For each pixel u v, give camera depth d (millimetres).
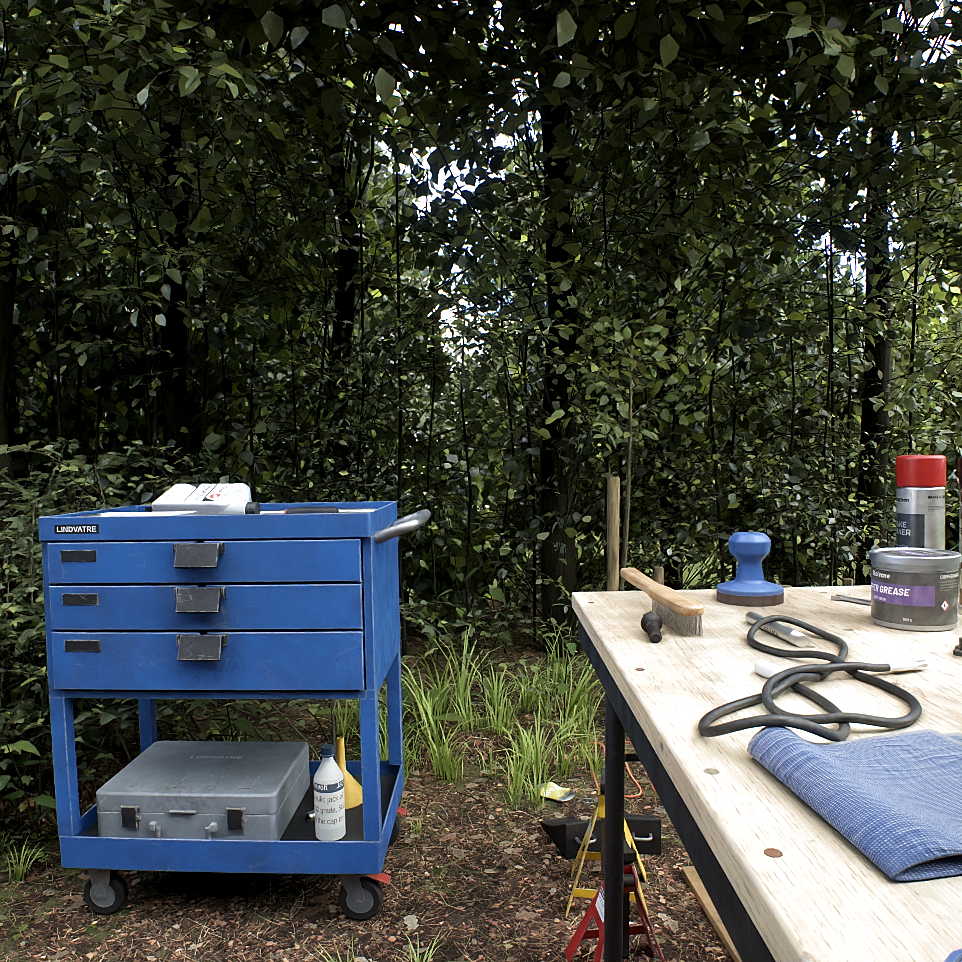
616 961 1057
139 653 1551
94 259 3092
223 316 3052
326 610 1544
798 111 3797
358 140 3560
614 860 1046
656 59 3122
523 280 3536
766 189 3877
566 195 3243
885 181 3371
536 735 2366
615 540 2903
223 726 2654
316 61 3004
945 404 7344
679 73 2783
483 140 3823
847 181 3639
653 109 2559
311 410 4129
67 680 1555
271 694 1564
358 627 1544
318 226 3257
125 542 1547
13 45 4209
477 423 4510
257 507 1797
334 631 1550
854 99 3173
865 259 3870
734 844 377
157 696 1567
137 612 1549
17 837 1845
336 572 1542
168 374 3689
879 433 3709
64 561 1547
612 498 2899
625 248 3532
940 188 3158
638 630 869
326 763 1659
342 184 3996
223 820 1624
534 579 4199
